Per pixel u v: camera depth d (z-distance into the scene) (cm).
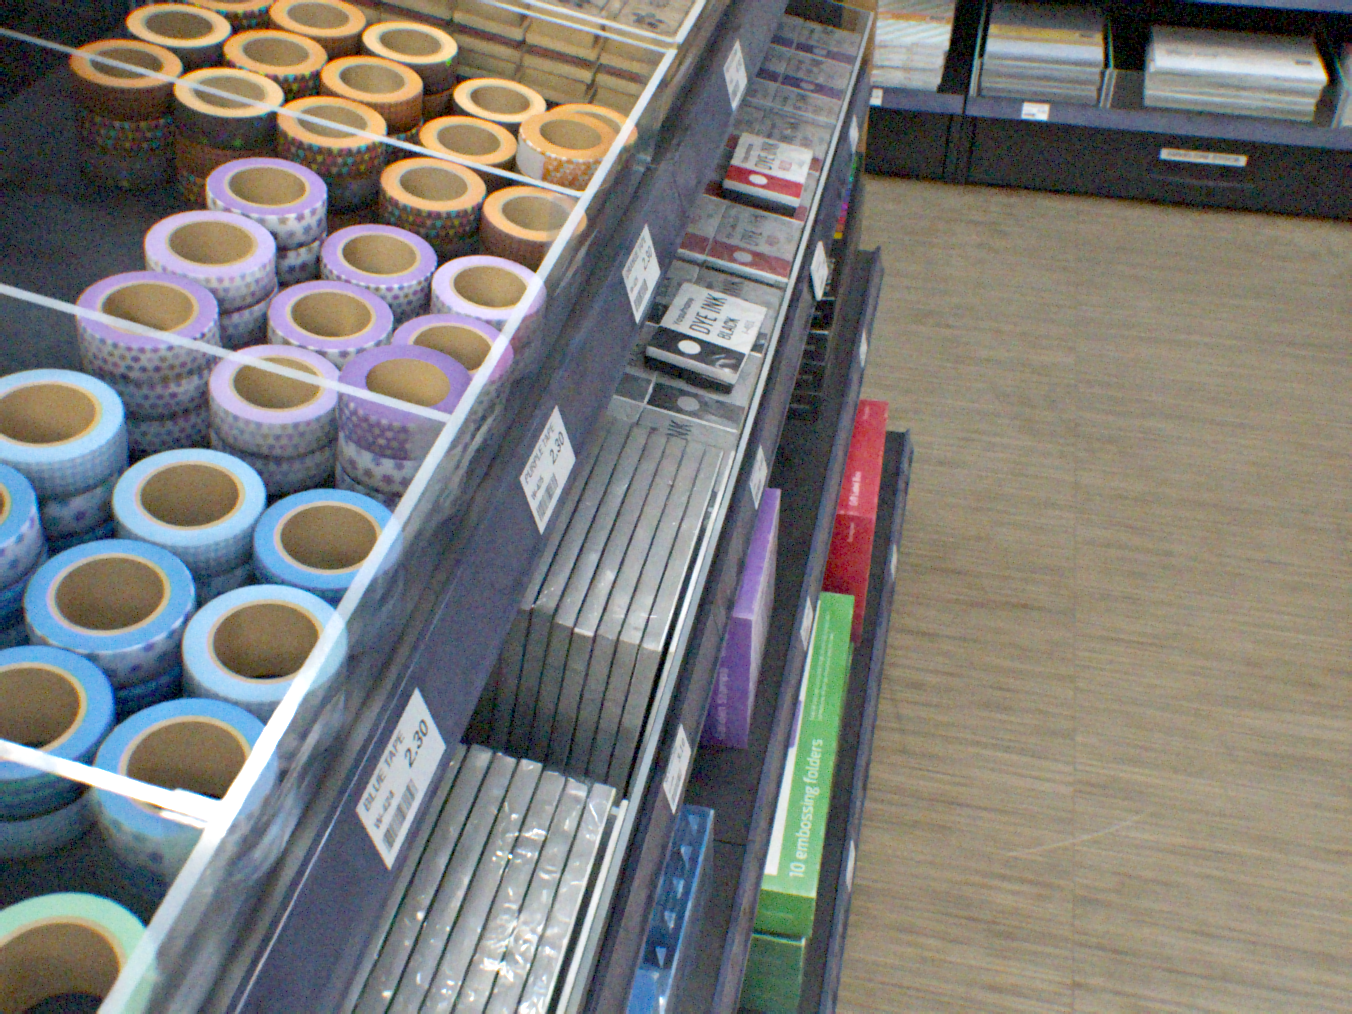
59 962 31.1
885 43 258.4
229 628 37.7
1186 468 201.4
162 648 36.7
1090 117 255.4
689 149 70.1
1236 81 249.9
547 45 67.5
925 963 138.2
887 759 158.7
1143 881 145.8
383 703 39.4
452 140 60.8
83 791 34.1
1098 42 257.6
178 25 60.4
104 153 56.1
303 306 49.1
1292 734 161.7
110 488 40.5
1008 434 208.0
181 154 55.8
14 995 30.8
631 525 66.8
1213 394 216.2
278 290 51.5
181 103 54.3
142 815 32.4
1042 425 209.8
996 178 270.0
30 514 36.7
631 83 67.9
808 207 114.3
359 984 46.3
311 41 60.3
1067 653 172.0
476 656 44.3
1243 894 144.5
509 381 48.7
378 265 53.6
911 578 182.8
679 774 77.2
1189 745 160.4
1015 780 156.3
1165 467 201.6
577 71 68.0
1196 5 287.3
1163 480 199.2
